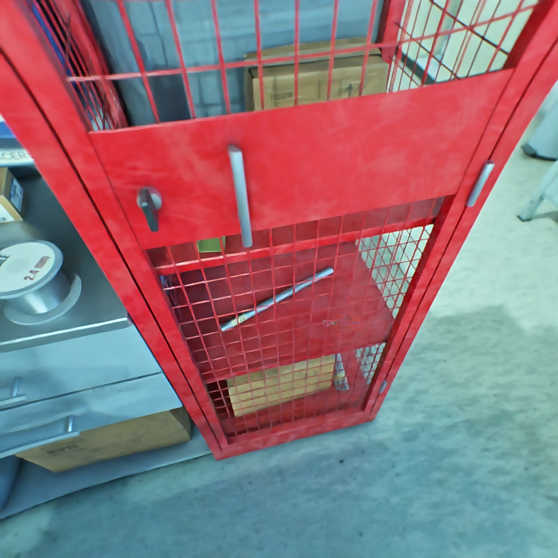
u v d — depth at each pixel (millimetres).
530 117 475
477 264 1813
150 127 375
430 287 730
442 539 1152
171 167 412
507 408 1384
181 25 662
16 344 558
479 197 564
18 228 699
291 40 716
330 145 437
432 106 431
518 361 1498
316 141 429
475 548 1143
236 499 1218
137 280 530
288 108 392
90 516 1207
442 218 592
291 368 1125
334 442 1318
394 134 447
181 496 1228
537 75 436
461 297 1694
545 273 1770
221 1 651
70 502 1233
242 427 1239
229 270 1093
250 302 1018
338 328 960
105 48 665
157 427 1075
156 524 1185
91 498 1235
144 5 635
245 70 673
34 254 559
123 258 502
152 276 531
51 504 1234
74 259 649
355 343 933
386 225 584
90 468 1178
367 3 705
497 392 1421
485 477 1249
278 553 1133
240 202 415
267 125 401
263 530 1167
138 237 475
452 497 1214
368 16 719
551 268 1788
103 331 581
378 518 1181
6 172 712
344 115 413
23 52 315
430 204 643
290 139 419
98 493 1243
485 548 1145
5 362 603
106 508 1217
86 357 643
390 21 707
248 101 683
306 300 1018
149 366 713
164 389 798
